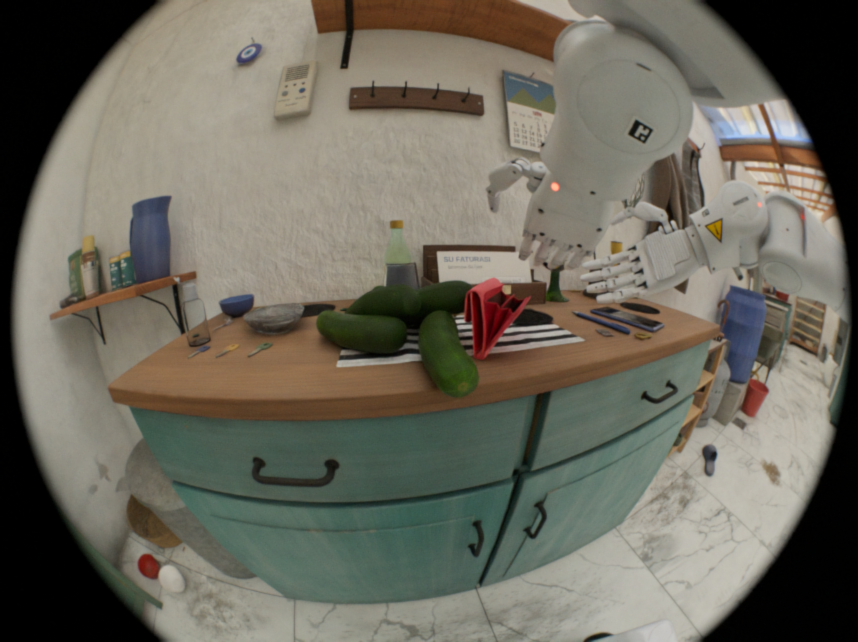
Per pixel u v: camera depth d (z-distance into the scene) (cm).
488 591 52.5
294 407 22.5
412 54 49.4
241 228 55.1
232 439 23.3
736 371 89.1
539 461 33.4
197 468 23.3
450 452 29.1
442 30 45.9
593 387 31.4
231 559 40.1
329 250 62.0
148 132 34.1
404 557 34.9
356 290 66.2
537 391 27.6
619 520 57.1
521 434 31.0
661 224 74.6
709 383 78.5
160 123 35.1
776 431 53.0
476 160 62.6
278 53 40.2
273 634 25.5
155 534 37.8
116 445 45.9
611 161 10.6
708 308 108.4
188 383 22.0
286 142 51.4
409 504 30.9
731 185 12.9
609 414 34.4
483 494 32.9
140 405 18.2
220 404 20.8
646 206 25.8
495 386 26.2
